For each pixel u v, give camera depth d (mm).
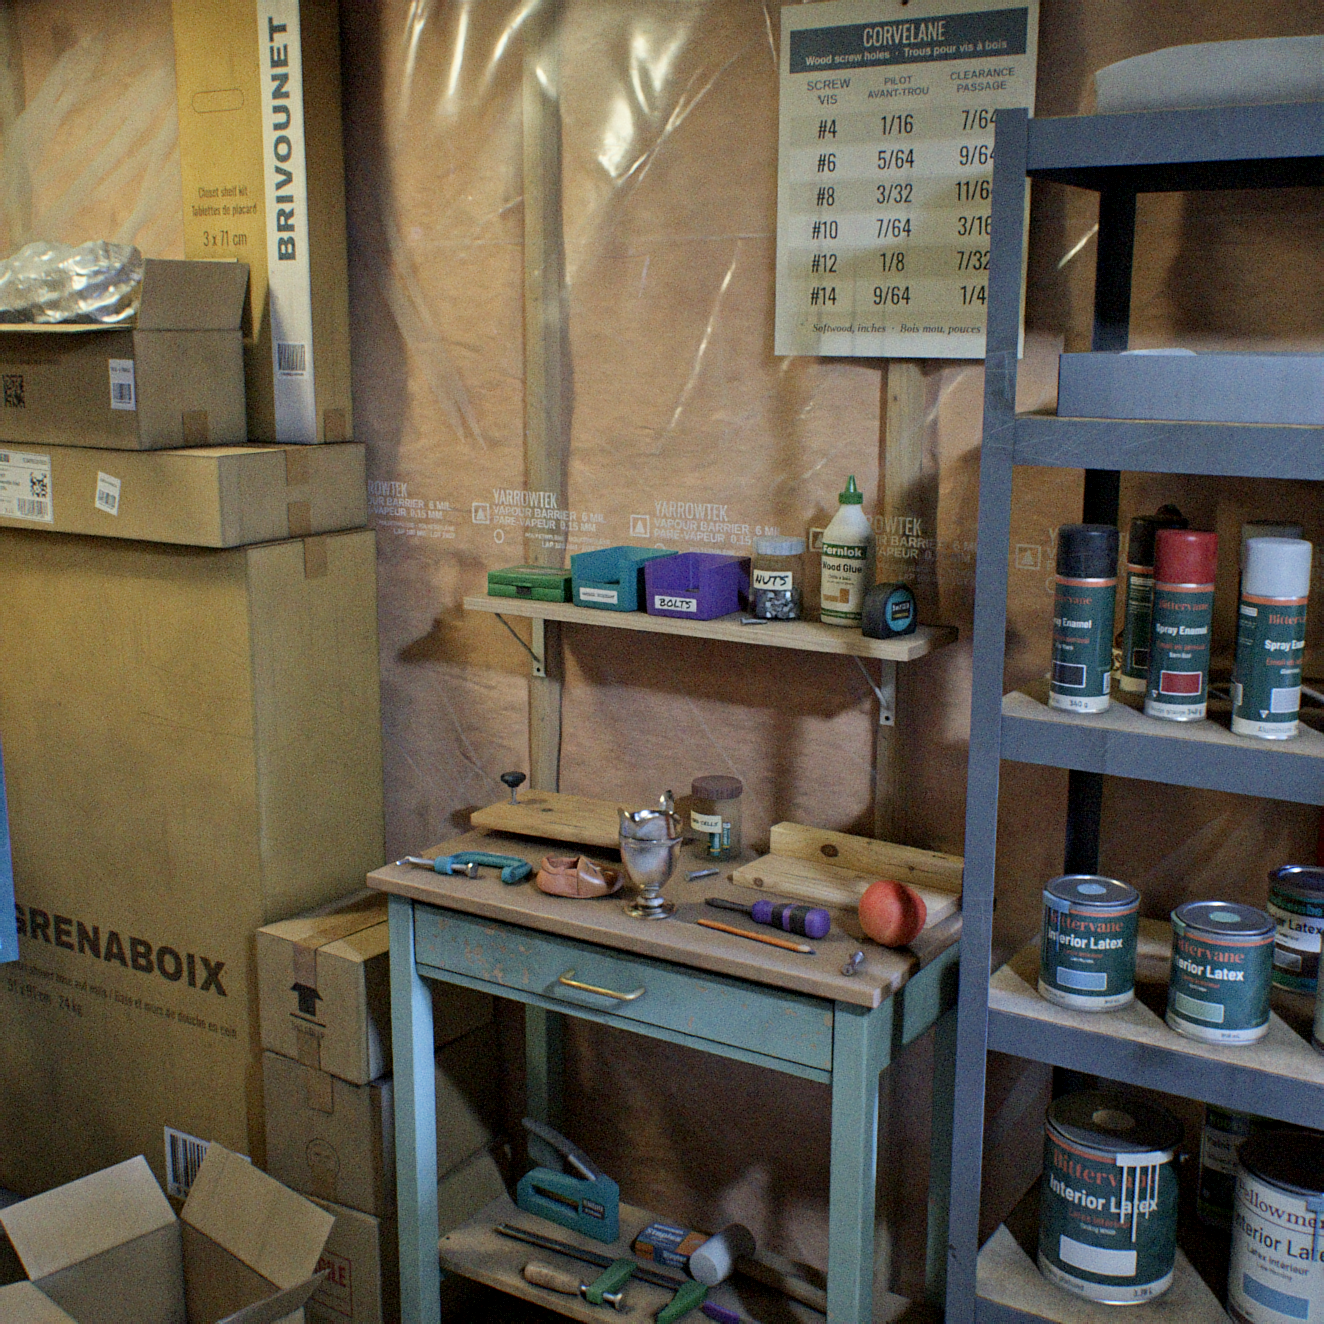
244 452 2514
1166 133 1602
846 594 2231
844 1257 2038
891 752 2340
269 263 2643
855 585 2222
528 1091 2701
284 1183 2637
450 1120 2671
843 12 2171
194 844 2674
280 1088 2604
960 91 2105
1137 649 1882
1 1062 3066
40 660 2804
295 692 2618
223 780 2612
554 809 2511
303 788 2658
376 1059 2519
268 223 2630
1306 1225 1791
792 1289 2352
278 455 2559
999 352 1725
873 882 2248
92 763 2778
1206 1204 2074
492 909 2222
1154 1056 1767
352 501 2715
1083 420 1695
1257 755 1656
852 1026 1976
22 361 2646
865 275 2214
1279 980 1913
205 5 2623
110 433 2558
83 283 2590
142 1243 2624
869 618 2161
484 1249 2498
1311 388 1614
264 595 2540
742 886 2287
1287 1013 1848
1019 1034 1847
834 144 2207
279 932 2579
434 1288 2476
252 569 2512
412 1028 2368
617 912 2185
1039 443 1721
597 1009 2186
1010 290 1708
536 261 2521
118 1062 2876
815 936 2085
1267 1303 1831
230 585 2531
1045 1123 1960
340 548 2671
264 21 2565
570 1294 2383
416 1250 2440
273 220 2624
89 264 2602
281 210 2611
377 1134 2518
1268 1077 1705
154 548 2608
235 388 2673
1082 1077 2231
